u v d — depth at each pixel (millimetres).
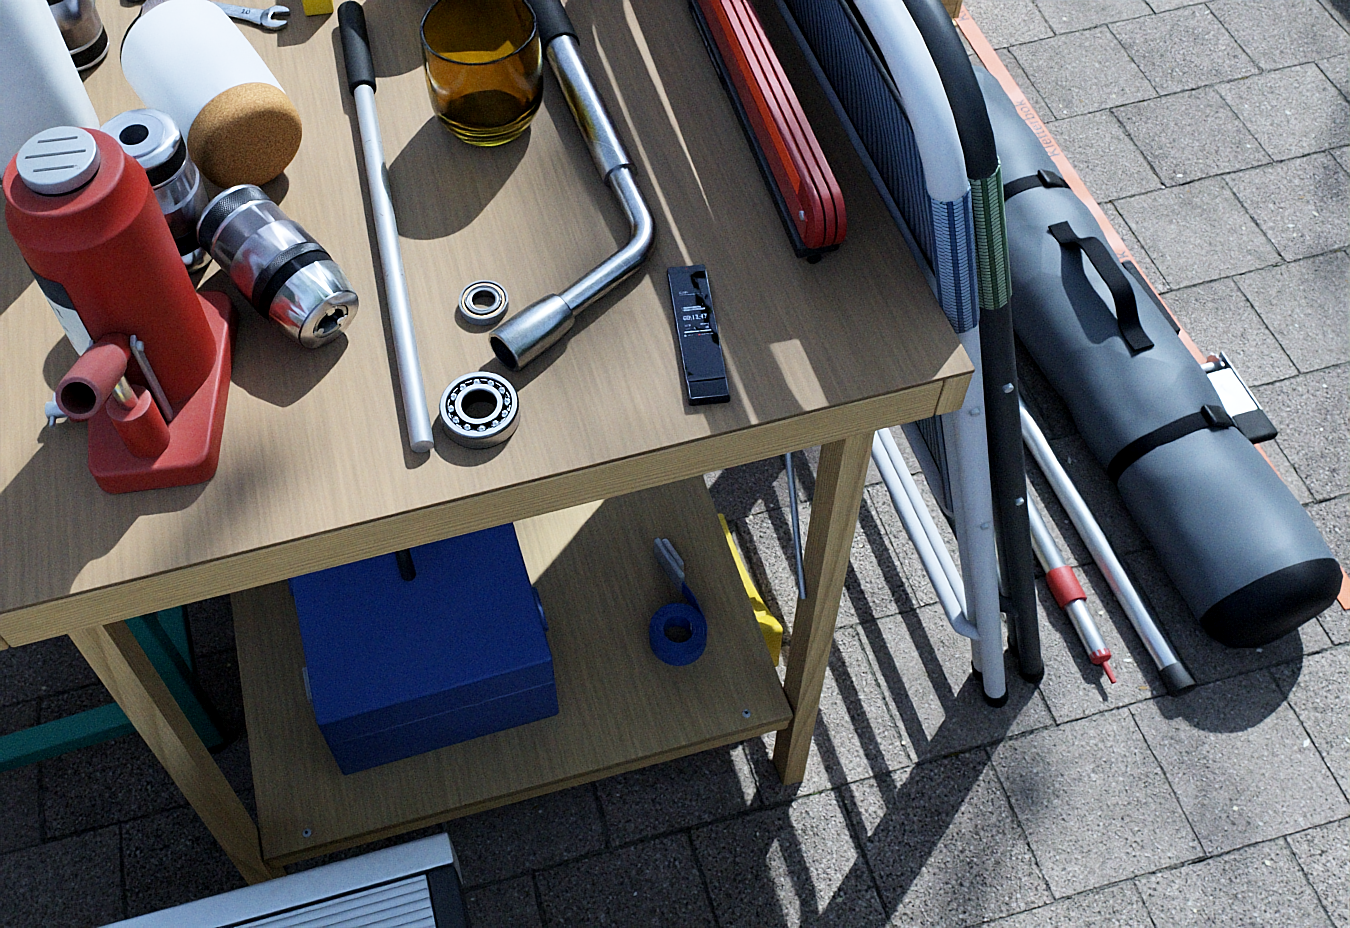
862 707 1475
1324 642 1492
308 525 774
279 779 1280
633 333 842
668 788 1434
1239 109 1970
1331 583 1412
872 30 731
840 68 945
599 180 919
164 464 777
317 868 916
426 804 1259
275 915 901
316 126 963
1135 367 1568
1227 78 2009
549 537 1416
